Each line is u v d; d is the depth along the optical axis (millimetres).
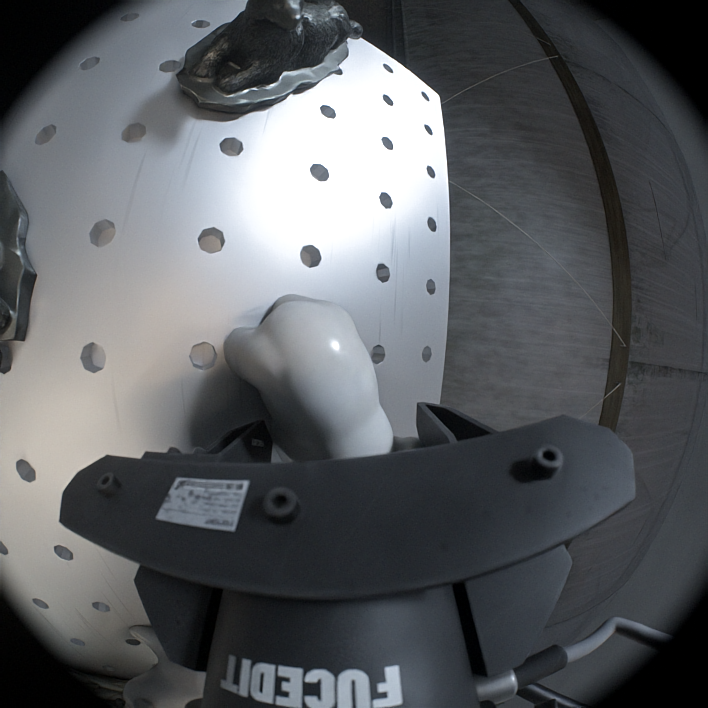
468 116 852
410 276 170
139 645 63
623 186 637
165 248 83
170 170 76
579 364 805
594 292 758
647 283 667
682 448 695
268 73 74
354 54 113
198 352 108
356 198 136
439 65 844
